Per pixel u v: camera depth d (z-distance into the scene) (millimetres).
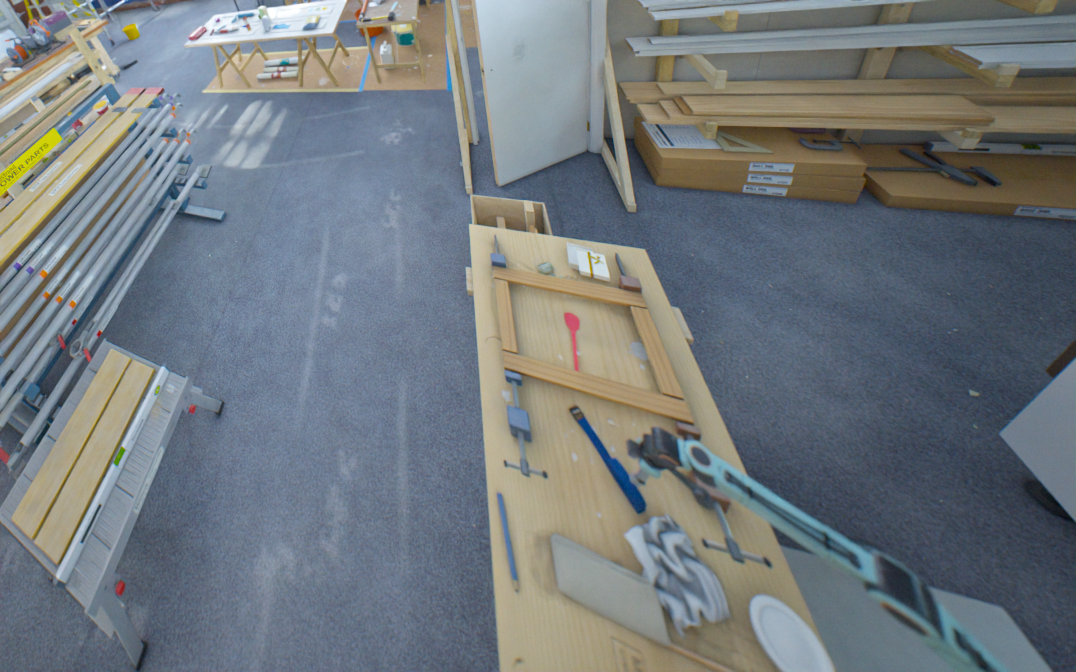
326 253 2469
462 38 2505
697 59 1936
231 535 1550
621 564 876
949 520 1143
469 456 1539
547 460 1038
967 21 1596
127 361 1802
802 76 2000
